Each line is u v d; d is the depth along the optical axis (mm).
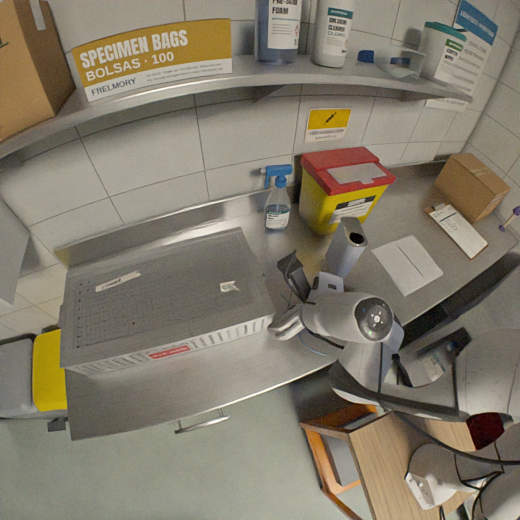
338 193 640
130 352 480
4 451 926
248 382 559
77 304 543
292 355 598
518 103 604
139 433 1165
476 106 770
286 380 561
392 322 336
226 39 283
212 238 666
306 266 758
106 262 619
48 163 476
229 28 269
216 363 587
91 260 773
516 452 226
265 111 596
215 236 669
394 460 517
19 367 805
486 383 183
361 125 728
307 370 574
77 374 548
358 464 527
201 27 258
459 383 214
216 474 1053
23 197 504
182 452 1119
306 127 675
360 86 599
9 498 727
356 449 552
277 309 674
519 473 170
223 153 664
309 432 1085
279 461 1097
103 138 497
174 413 511
